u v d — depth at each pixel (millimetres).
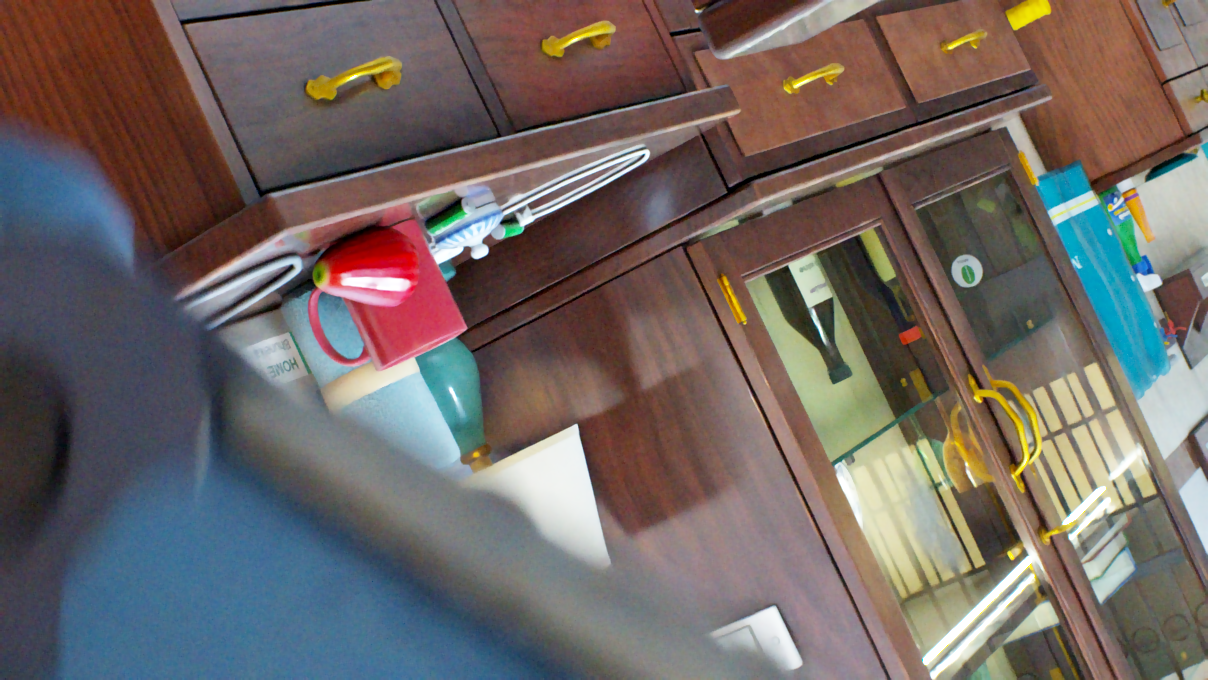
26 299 64
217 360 62
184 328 62
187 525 59
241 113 1666
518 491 64
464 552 58
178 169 1647
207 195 1640
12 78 1699
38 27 1679
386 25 1877
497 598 57
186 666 57
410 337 1834
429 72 1903
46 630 60
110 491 60
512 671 55
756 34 1251
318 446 60
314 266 1763
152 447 61
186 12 1659
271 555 58
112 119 1665
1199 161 5734
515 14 2063
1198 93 4704
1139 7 4578
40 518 61
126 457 61
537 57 2064
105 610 59
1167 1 4769
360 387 1934
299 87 1740
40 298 63
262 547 58
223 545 59
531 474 2293
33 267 64
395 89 1850
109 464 61
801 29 1295
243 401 62
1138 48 4553
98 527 60
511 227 2249
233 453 60
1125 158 4609
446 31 1952
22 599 60
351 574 57
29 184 70
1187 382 4911
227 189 1632
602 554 59
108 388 62
